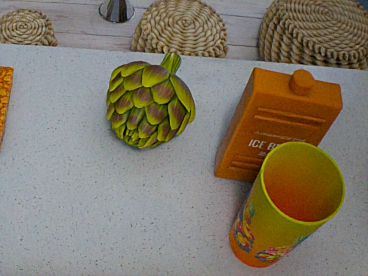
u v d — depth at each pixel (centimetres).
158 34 74.4
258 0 92.4
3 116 57.9
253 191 42.0
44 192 53.4
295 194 46.2
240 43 85.3
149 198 52.8
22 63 64.7
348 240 48.3
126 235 50.2
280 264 47.3
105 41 85.6
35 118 59.4
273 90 42.2
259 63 64.5
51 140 57.5
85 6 91.0
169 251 48.9
